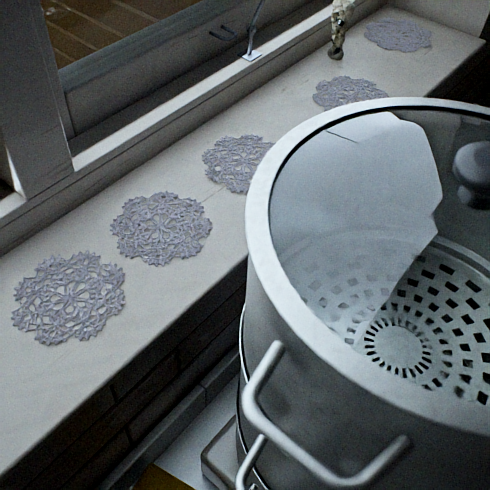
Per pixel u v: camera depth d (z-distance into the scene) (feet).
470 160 0.912
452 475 0.928
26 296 1.623
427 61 2.595
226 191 1.959
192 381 2.164
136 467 2.025
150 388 1.870
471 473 0.911
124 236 1.802
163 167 2.036
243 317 1.430
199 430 2.244
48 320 1.577
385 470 0.807
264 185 1.083
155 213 1.864
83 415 1.582
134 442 2.022
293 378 0.999
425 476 0.956
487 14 2.678
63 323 1.566
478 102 3.570
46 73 1.506
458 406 0.782
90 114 1.940
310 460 0.804
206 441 2.215
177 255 1.744
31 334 1.545
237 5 2.265
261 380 0.895
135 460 1.985
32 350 1.511
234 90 2.280
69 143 1.897
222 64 2.267
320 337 0.855
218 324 2.061
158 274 1.700
